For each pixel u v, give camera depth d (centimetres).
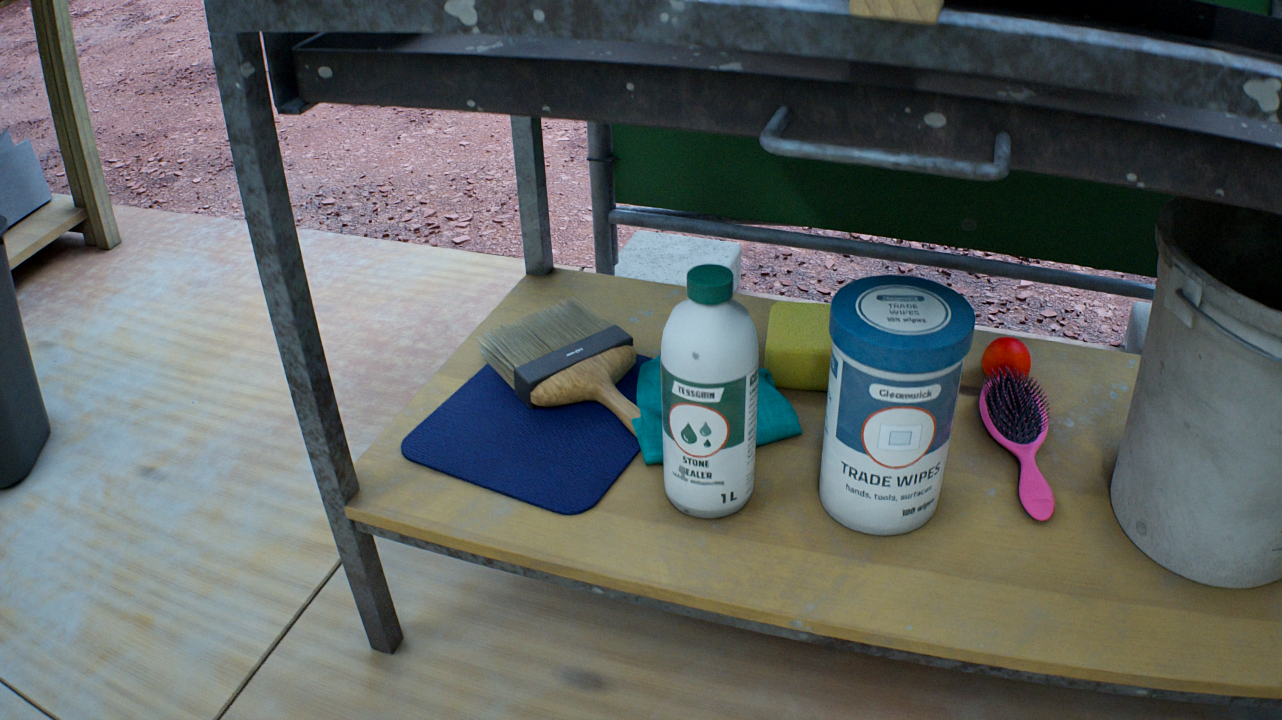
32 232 187.8
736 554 88.7
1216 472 75.4
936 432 84.2
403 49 86.2
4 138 190.7
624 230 199.2
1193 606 79.1
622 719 100.2
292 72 76.3
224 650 107.0
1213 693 72.0
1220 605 78.7
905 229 142.7
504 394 110.2
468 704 101.8
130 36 386.4
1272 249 86.1
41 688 98.2
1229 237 86.8
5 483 129.0
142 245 201.6
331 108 273.9
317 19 66.3
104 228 197.5
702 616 86.5
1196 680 71.9
